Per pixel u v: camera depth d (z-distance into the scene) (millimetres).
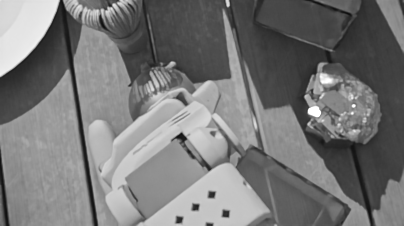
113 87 418
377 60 410
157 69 367
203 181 195
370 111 366
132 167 239
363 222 385
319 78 367
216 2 428
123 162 254
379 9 418
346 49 413
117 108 415
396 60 409
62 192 403
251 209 185
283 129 403
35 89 422
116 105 415
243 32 421
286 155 399
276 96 409
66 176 406
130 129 280
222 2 427
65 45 429
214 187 193
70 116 415
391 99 403
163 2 431
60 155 409
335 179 393
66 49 428
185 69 418
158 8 430
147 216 198
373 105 370
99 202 400
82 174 405
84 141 421
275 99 408
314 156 397
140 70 420
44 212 401
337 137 367
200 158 208
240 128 405
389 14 417
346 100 358
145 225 193
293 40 417
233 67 416
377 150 395
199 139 209
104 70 422
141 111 349
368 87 383
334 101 359
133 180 208
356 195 390
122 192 208
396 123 399
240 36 421
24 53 408
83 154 411
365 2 420
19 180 407
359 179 404
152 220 194
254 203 187
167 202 199
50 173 407
